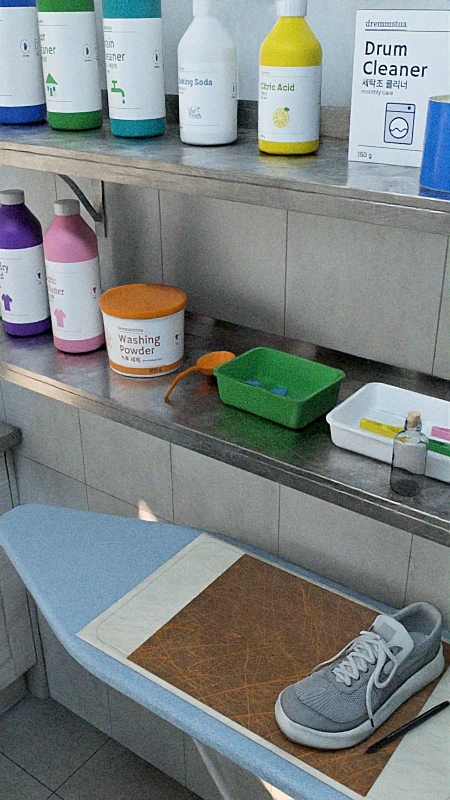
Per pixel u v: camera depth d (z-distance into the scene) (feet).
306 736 3.154
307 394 3.810
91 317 4.227
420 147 2.891
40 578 4.201
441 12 2.678
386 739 3.224
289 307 4.076
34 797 6.402
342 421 3.456
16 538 4.515
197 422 3.592
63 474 5.855
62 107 3.751
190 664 3.638
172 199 4.273
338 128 3.529
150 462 5.204
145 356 3.957
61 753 6.778
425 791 3.047
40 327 4.528
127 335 3.911
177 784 6.501
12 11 3.780
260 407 3.588
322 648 3.721
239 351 4.305
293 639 3.775
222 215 4.113
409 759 3.177
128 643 3.766
